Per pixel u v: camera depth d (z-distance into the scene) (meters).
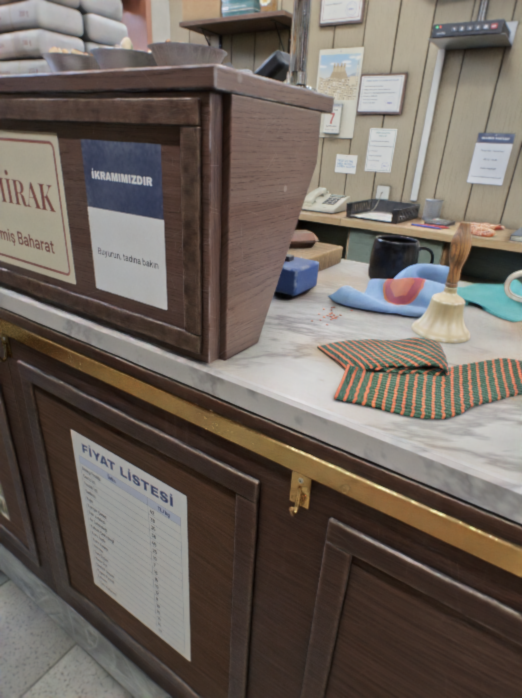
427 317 0.635
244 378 0.491
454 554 0.402
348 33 2.146
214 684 0.747
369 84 2.155
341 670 0.545
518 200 1.984
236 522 0.557
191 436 0.563
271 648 0.619
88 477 0.756
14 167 0.602
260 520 0.541
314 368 0.522
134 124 0.456
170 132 0.438
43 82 0.509
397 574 0.439
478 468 0.370
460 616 0.419
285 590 0.558
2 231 0.673
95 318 0.613
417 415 0.434
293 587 0.547
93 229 0.551
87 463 0.741
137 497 0.685
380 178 2.284
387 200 2.276
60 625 1.108
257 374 0.501
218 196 0.447
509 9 1.790
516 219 2.012
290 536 0.520
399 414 0.437
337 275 0.917
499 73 1.881
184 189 0.444
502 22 1.644
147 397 0.578
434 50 1.976
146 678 0.905
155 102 0.428
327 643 0.535
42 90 0.514
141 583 0.776
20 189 0.611
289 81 0.533
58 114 0.511
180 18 2.621
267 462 0.500
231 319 0.512
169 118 0.425
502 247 1.730
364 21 2.092
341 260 1.045
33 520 0.980
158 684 0.888
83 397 0.668
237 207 0.463
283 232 0.556
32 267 0.659
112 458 0.689
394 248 0.825
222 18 2.227
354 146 2.304
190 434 0.562
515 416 0.448
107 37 0.679
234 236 0.473
